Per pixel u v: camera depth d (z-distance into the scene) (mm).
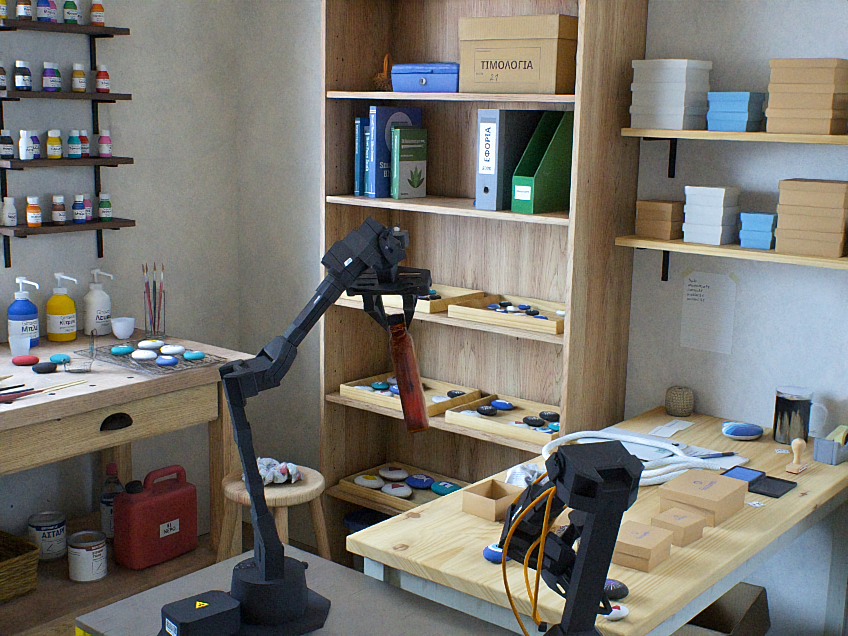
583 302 2891
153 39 3686
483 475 3491
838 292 2730
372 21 3399
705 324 2964
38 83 3383
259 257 4037
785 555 2913
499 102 3260
